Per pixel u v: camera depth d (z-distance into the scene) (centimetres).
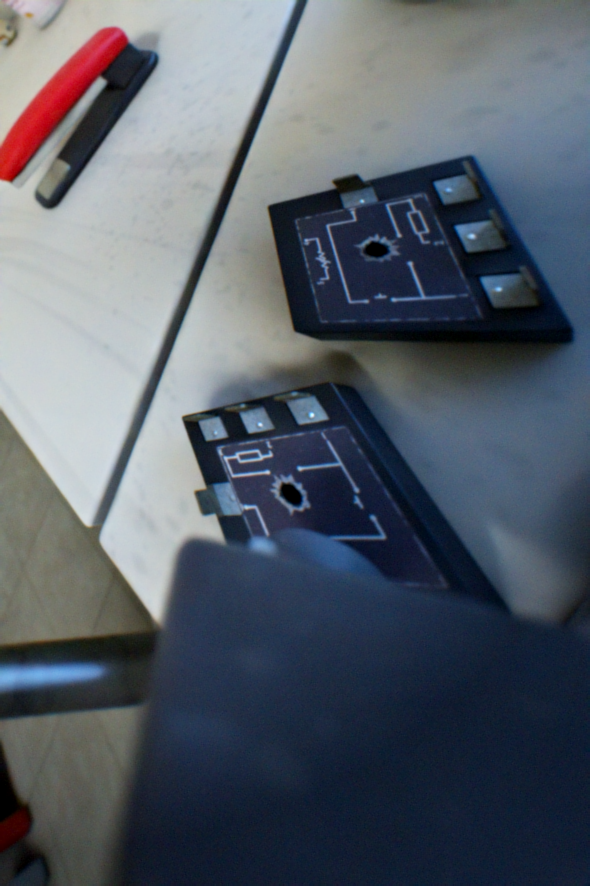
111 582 97.0
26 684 37.2
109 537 15.0
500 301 8.2
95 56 23.1
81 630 98.3
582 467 7.7
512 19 11.3
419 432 9.6
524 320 7.8
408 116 12.5
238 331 14.1
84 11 38.6
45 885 82.4
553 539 7.6
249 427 11.1
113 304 19.6
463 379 9.4
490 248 8.6
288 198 14.6
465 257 8.9
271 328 13.2
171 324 16.8
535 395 8.4
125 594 93.2
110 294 20.1
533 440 8.2
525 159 10.0
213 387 14.0
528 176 9.8
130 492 15.0
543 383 8.4
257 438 10.8
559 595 7.3
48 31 45.2
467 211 9.2
